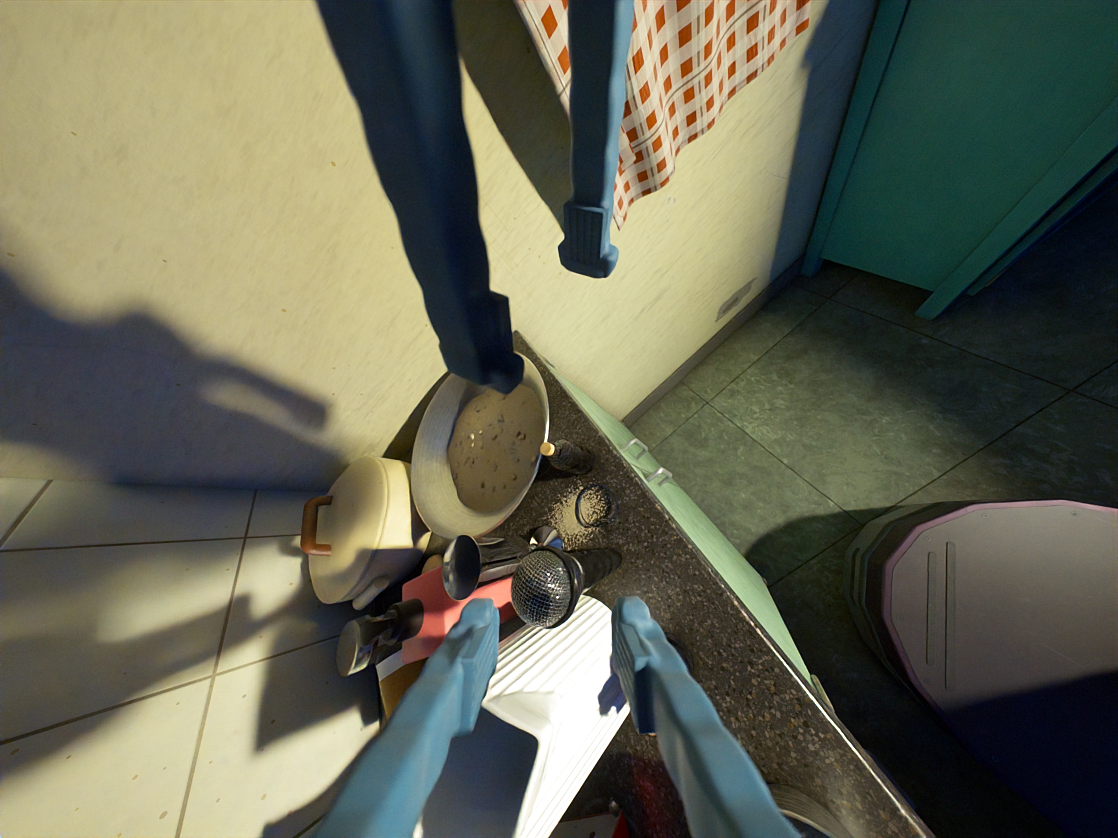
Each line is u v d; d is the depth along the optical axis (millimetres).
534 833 137
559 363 718
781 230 811
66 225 253
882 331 858
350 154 308
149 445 397
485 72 317
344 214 338
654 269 661
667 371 1058
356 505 438
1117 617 417
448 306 85
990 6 418
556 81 301
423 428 530
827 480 820
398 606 265
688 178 541
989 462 674
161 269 296
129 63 220
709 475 991
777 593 802
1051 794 403
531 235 465
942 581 510
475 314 87
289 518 532
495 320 96
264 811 314
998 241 587
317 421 497
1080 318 668
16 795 240
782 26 374
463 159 62
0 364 286
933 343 790
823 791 193
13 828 232
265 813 314
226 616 393
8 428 318
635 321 757
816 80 536
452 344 99
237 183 284
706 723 80
